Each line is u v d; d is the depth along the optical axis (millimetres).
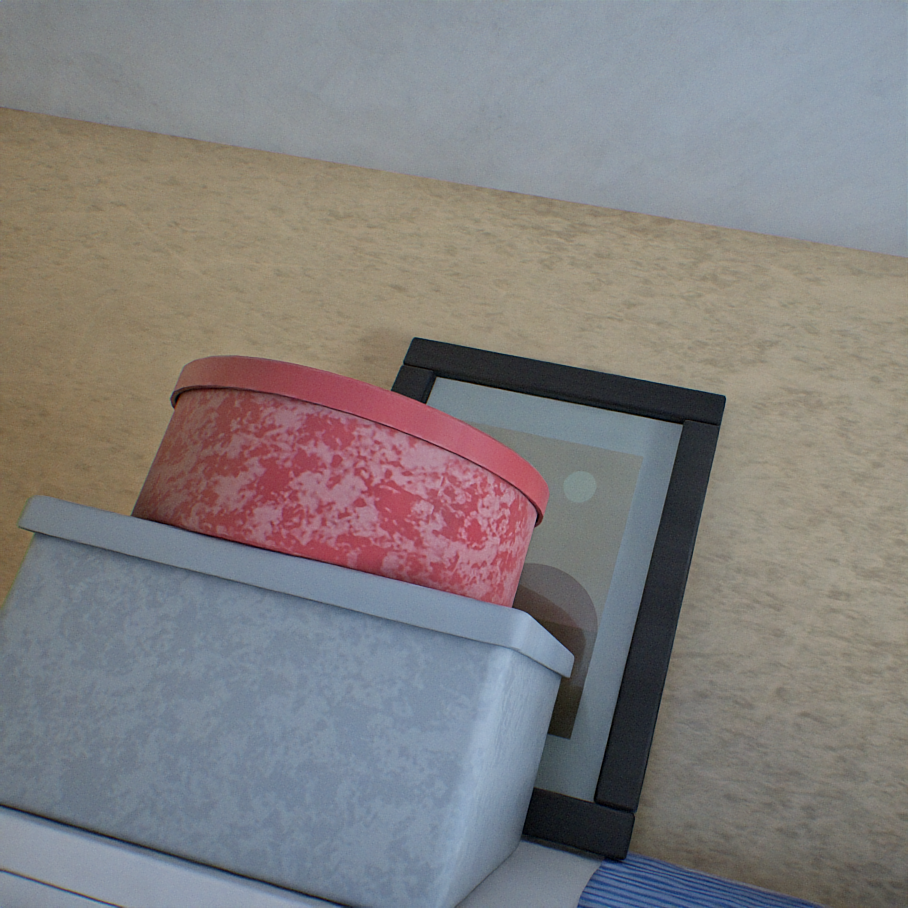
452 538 322
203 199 686
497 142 610
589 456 573
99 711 283
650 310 626
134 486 616
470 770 273
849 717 531
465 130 606
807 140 531
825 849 510
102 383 643
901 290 615
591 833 457
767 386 601
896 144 516
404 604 284
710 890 445
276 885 269
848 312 613
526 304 635
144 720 282
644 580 532
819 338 609
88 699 285
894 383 594
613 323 625
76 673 287
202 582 294
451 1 493
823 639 547
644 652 500
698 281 630
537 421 587
